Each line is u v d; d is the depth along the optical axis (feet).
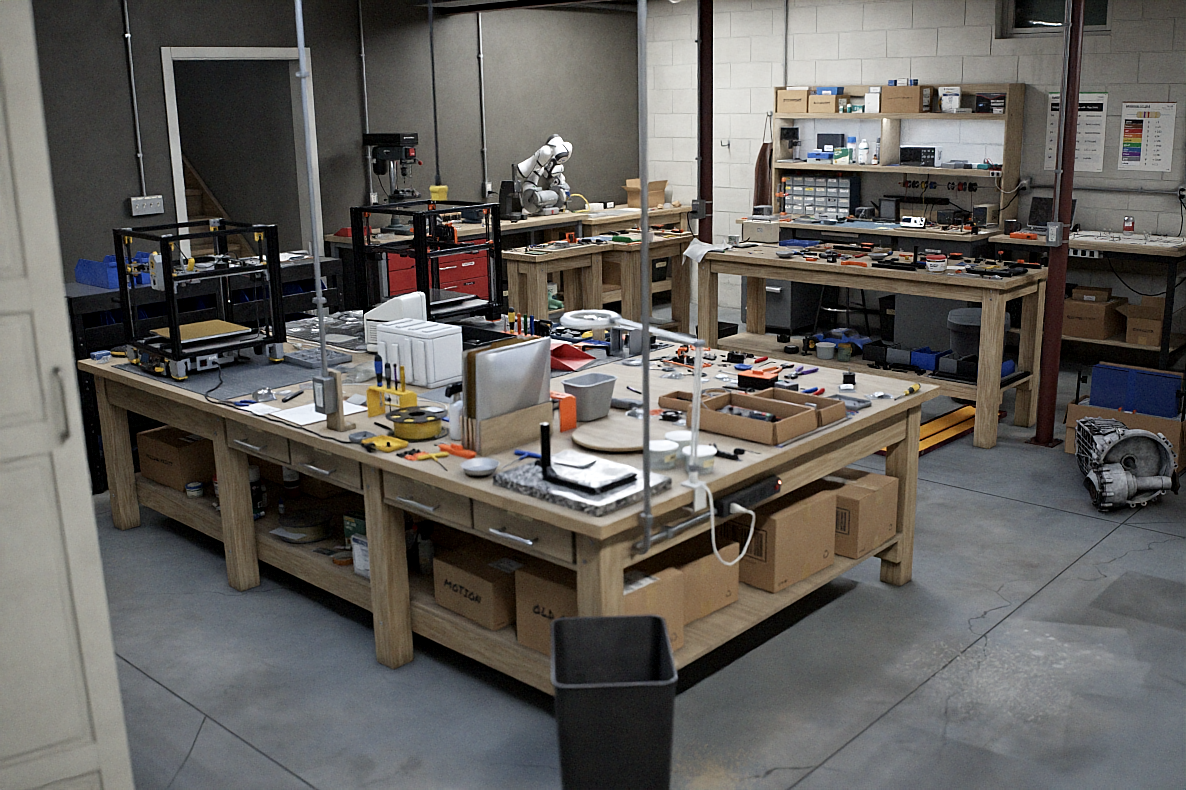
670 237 25.040
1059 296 19.086
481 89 28.994
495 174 29.859
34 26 20.942
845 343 21.800
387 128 27.152
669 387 14.020
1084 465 17.539
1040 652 12.477
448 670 12.402
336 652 12.845
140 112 22.706
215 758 10.774
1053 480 17.930
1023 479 18.010
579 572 10.085
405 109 27.445
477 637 11.763
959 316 22.539
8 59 6.683
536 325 16.215
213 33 23.568
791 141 29.521
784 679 12.062
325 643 13.062
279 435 13.082
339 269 20.877
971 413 21.423
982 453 19.336
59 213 21.849
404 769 10.567
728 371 14.756
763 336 24.077
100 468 18.137
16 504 7.211
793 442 11.743
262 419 12.980
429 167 28.250
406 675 12.307
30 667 7.451
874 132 28.591
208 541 16.153
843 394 13.539
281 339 15.607
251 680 12.241
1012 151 25.780
